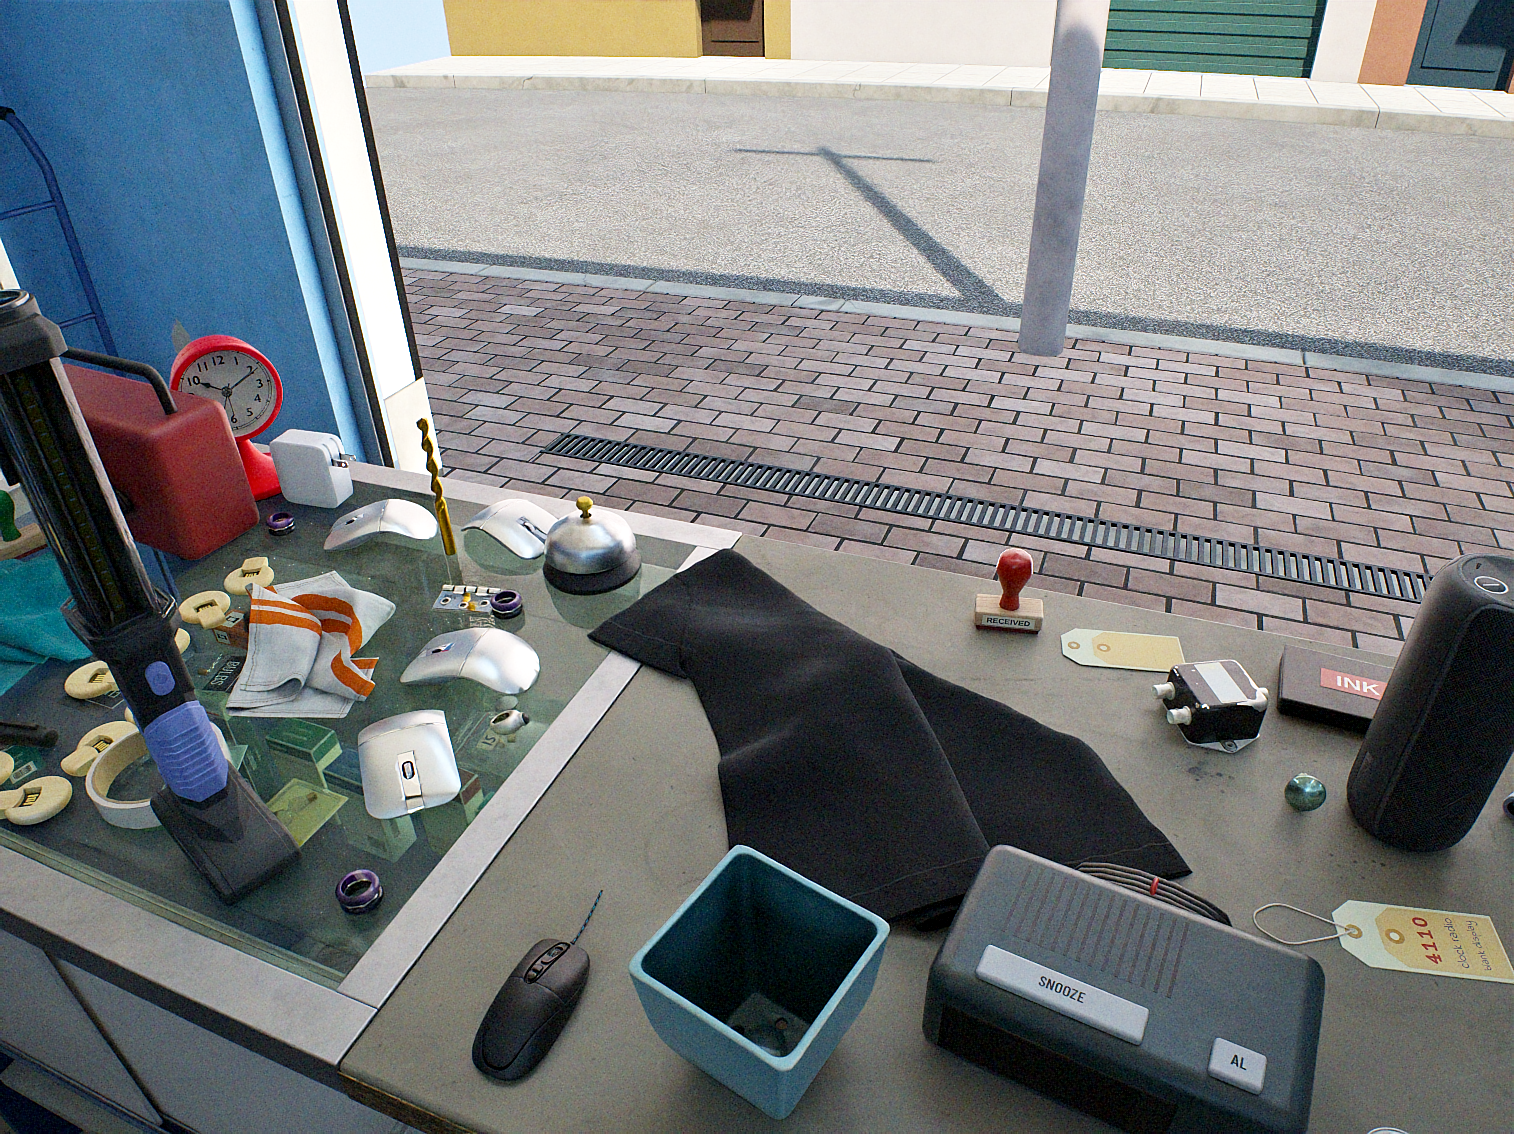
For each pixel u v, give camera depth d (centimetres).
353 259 249.2
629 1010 51.9
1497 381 344.6
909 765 62.9
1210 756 66.3
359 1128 68.9
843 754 64.1
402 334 271.6
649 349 383.7
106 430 83.8
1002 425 320.9
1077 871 50.8
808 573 85.9
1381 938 53.9
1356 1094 46.8
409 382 278.1
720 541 90.5
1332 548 256.1
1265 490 282.5
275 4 209.3
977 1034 46.2
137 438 82.0
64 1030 82.4
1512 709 51.3
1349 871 57.9
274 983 53.5
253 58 209.7
